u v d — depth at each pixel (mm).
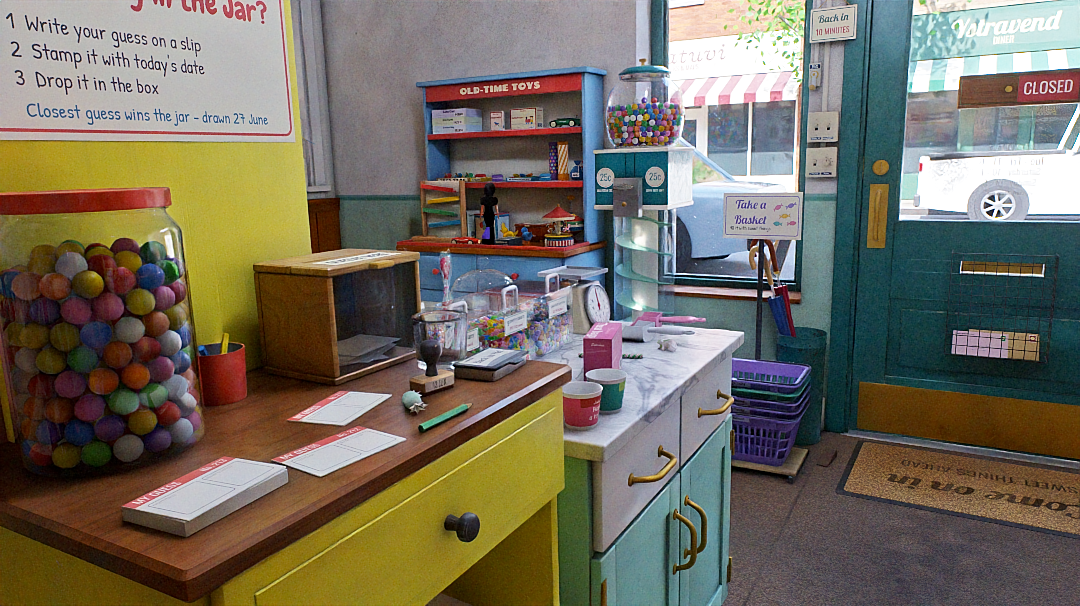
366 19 4085
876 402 3141
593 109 3389
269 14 987
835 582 2108
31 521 597
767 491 2688
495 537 853
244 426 790
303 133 4042
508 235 3527
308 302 921
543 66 3615
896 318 3056
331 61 4260
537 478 926
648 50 3498
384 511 679
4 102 725
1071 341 2769
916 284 2986
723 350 1524
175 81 878
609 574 1122
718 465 1646
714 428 1574
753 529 2419
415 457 712
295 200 1049
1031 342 2800
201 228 923
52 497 630
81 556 566
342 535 634
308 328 929
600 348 1280
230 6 935
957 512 2482
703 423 1500
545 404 935
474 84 3580
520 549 1052
